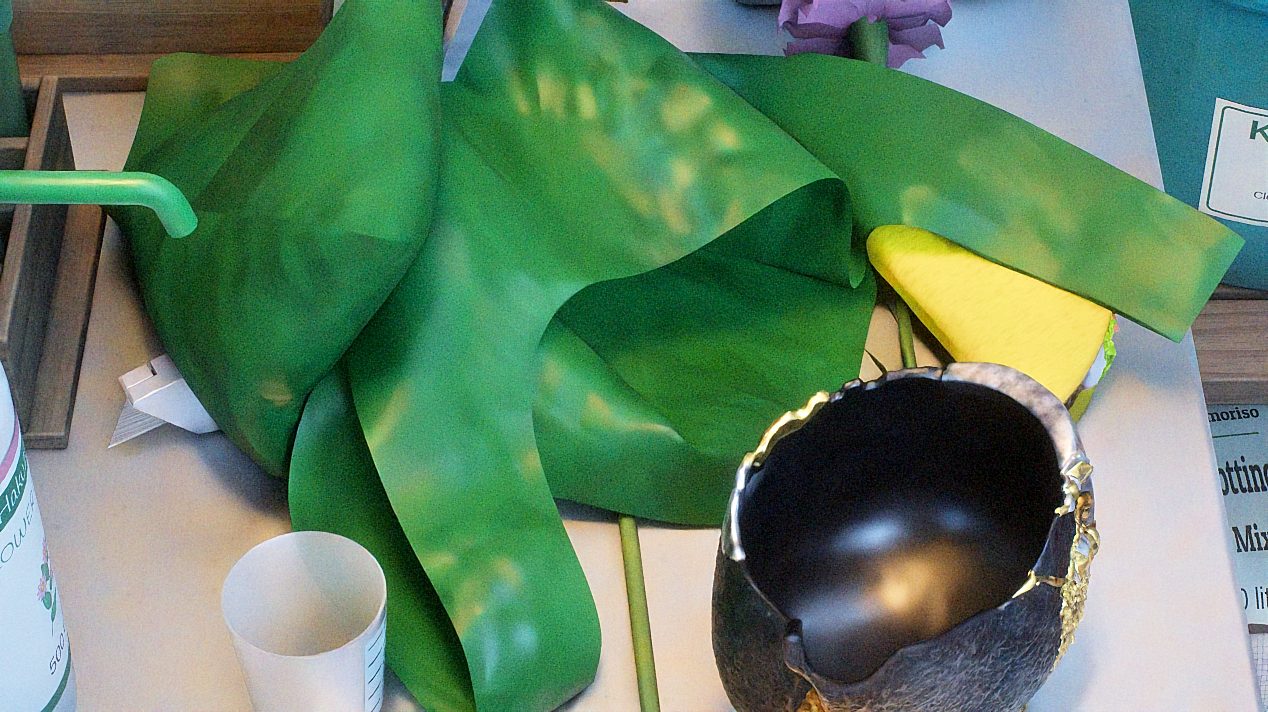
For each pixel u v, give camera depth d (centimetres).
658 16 111.1
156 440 96.2
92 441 96.2
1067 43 110.0
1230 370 147.8
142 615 91.1
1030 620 81.6
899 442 88.6
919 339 99.3
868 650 88.6
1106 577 92.1
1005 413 86.3
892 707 80.2
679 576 92.1
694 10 111.3
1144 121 106.9
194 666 89.7
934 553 89.8
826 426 87.2
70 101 107.8
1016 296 96.4
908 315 98.9
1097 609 91.2
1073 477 82.8
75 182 72.6
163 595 91.7
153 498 94.4
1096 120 107.0
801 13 104.8
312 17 107.2
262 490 94.7
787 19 106.1
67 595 91.7
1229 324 150.1
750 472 85.3
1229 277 151.3
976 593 89.0
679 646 90.2
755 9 111.4
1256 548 172.9
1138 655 89.9
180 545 93.1
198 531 93.5
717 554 85.0
